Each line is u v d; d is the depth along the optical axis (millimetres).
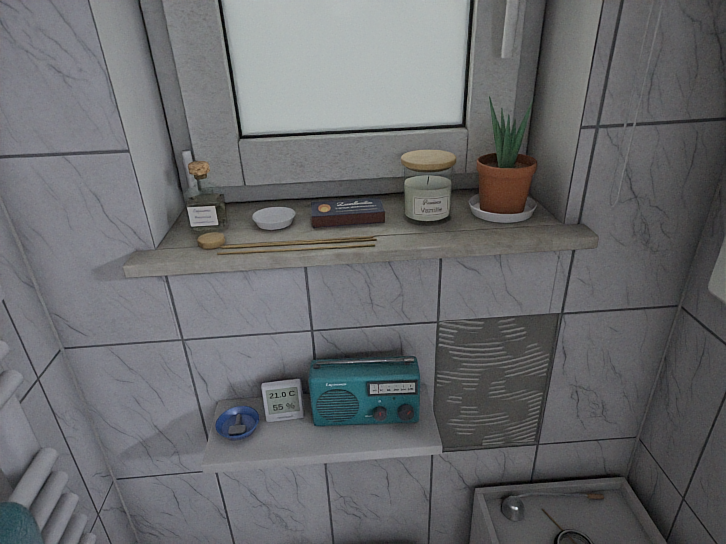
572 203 728
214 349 807
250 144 804
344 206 785
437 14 759
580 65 667
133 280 738
